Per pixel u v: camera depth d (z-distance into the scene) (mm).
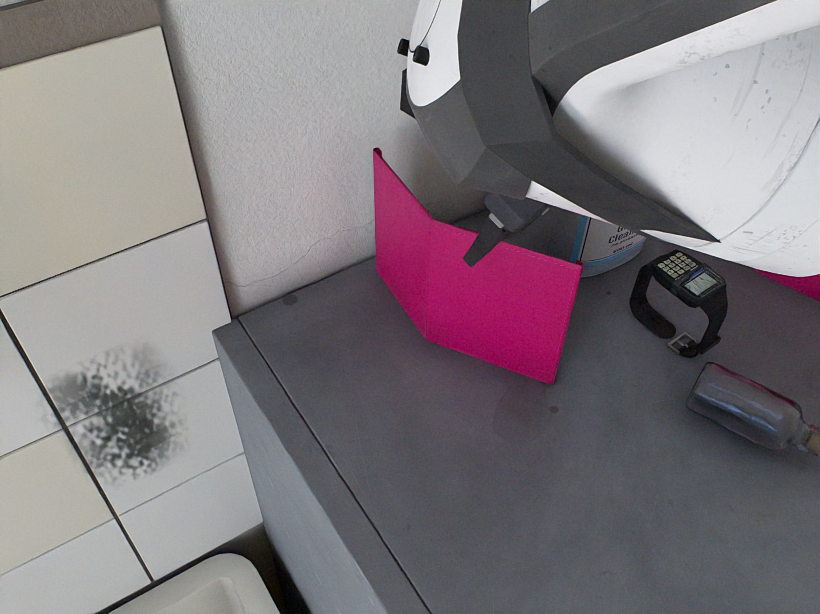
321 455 561
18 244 490
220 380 684
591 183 228
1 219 472
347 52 544
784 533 525
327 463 556
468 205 733
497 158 233
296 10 501
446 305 593
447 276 570
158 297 583
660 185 239
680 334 641
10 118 436
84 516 701
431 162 666
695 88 220
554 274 523
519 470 555
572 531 524
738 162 233
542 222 730
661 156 230
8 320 522
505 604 491
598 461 560
